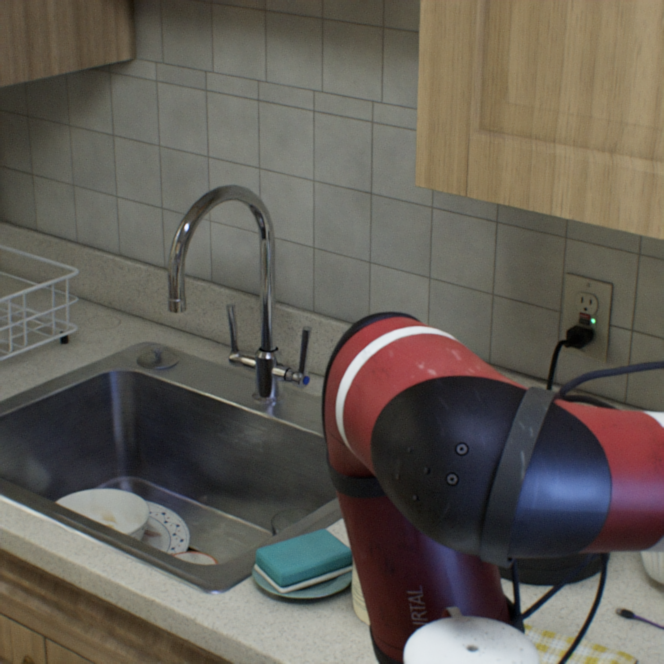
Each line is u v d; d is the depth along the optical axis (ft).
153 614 5.457
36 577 6.155
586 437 2.708
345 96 6.763
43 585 6.127
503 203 5.129
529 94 4.928
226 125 7.292
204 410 7.177
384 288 6.970
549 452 2.661
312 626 5.263
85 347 7.707
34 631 6.275
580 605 5.403
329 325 7.215
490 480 2.627
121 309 8.189
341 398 3.048
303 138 6.998
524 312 6.496
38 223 8.487
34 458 7.130
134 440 7.548
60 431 7.236
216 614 5.332
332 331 7.215
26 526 5.928
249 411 6.980
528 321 6.497
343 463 3.218
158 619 5.446
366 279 7.024
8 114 8.350
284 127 7.053
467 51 5.026
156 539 6.968
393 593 3.358
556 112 4.887
